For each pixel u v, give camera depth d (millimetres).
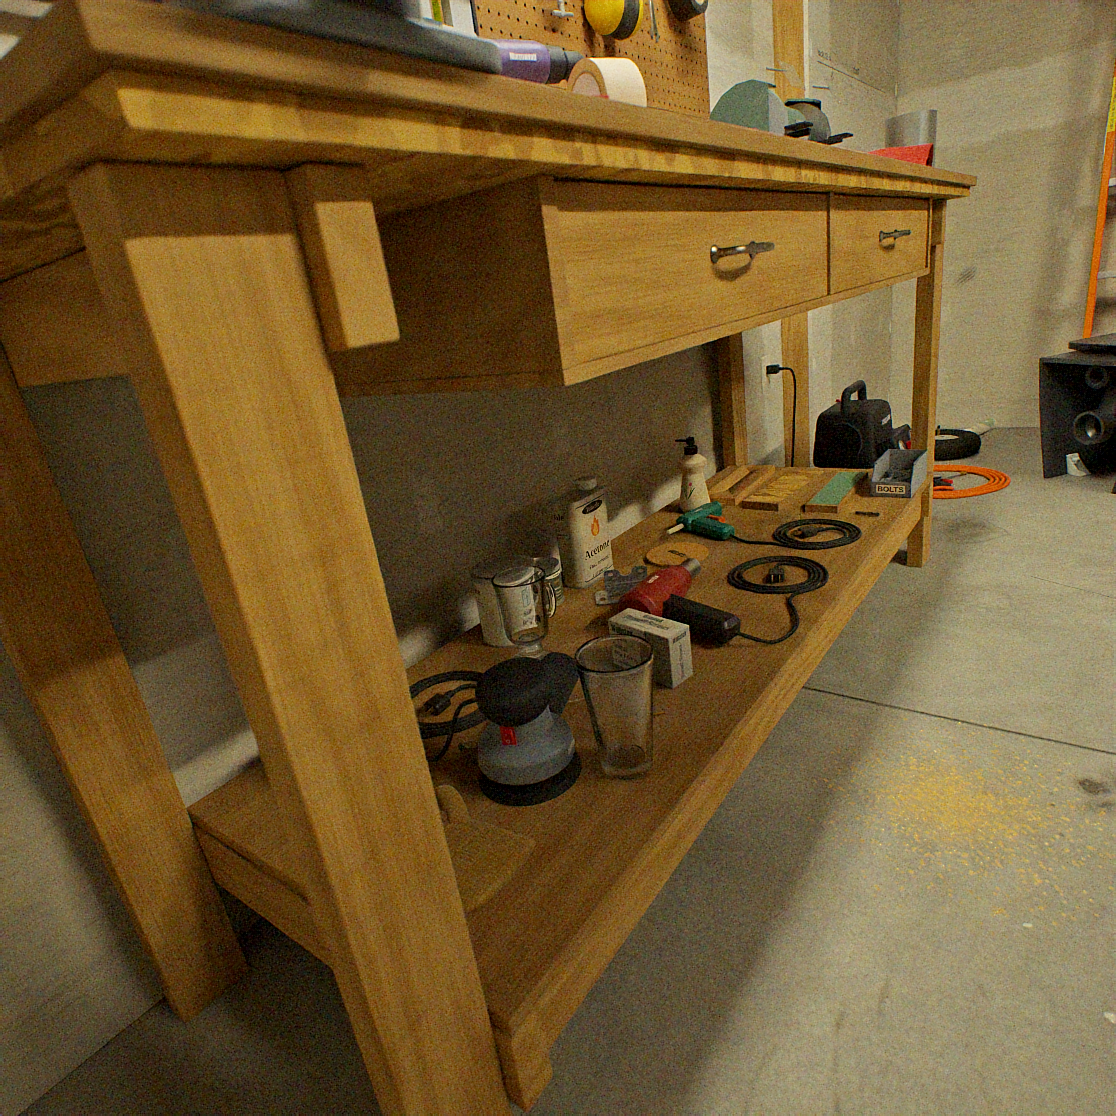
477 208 518
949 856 964
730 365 1935
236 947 927
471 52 363
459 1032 534
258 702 390
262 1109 774
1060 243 2685
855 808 1071
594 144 478
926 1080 711
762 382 2285
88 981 851
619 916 717
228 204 334
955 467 2544
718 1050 766
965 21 2619
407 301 593
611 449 1633
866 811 1062
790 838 1033
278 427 366
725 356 1934
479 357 568
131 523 836
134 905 818
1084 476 2303
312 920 732
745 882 970
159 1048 859
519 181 489
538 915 646
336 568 403
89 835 835
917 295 1614
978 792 1067
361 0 330
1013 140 2659
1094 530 1897
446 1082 528
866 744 1206
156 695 879
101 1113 795
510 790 797
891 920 885
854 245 1061
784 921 905
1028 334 2844
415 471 1173
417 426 1167
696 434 1965
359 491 410
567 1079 760
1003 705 1253
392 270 590
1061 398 2299
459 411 1238
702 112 1751
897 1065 727
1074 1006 758
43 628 717
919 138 1487
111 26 242
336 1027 853
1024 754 1130
